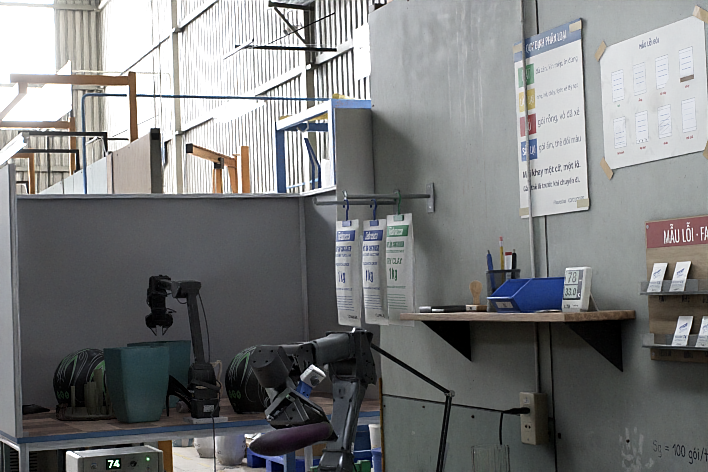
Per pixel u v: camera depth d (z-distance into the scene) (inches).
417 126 146.73
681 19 101.97
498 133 129.45
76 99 858.92
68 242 236.88
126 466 241.78
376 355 224.08
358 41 454.76
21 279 233.36
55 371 220.18
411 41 147.76
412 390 149.33
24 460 182.64
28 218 234.36
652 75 105.55
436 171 142.48
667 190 104.05
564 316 105.88
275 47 465.93
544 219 121.62
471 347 135.67
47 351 234.48
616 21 110.17
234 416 202.15
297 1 488.87
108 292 239.21
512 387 127.84
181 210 245.24
